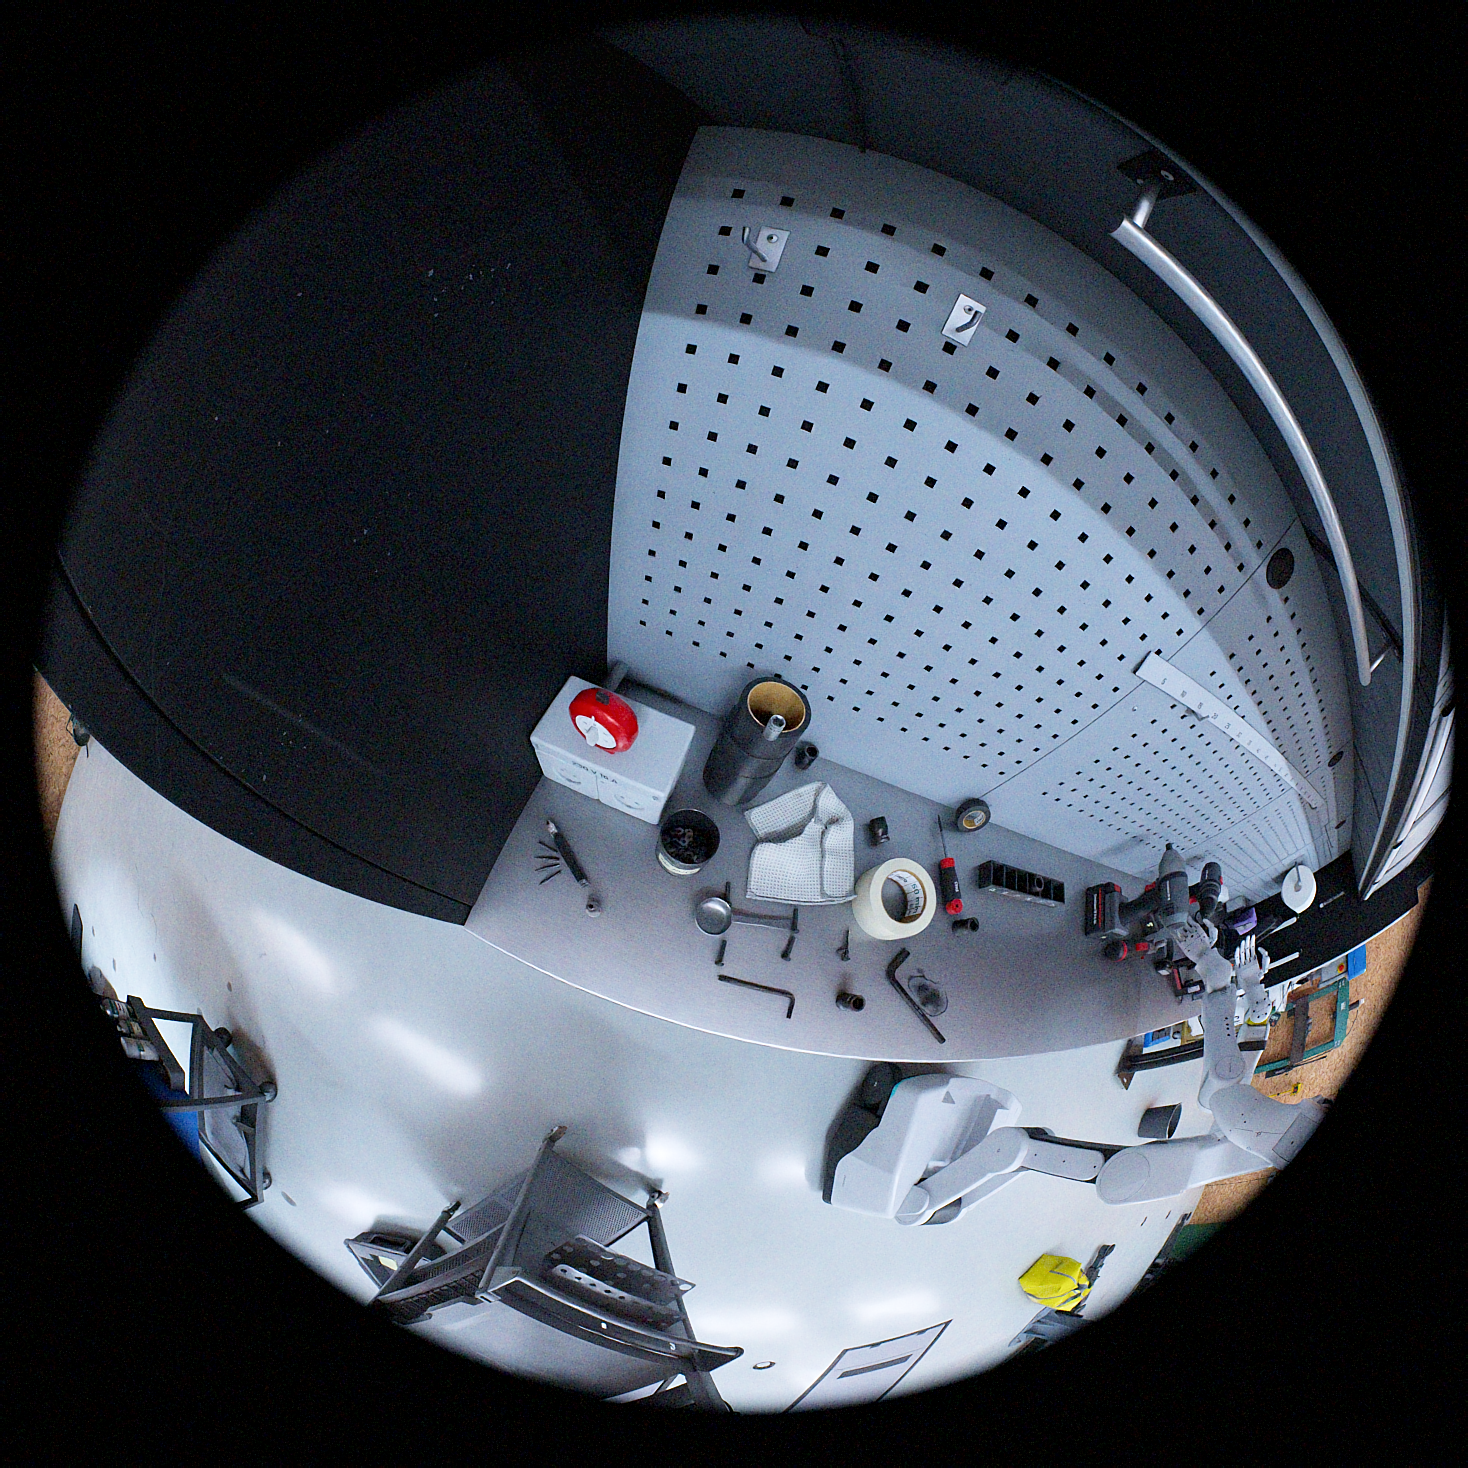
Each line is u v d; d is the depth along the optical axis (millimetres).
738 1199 690
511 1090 774
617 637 558
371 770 186
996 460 253
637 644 558
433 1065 721
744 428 300
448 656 237
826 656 481
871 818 605
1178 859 440
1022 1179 702
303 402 58
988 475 266
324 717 138
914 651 435
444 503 173
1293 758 258
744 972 437
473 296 97
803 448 302
